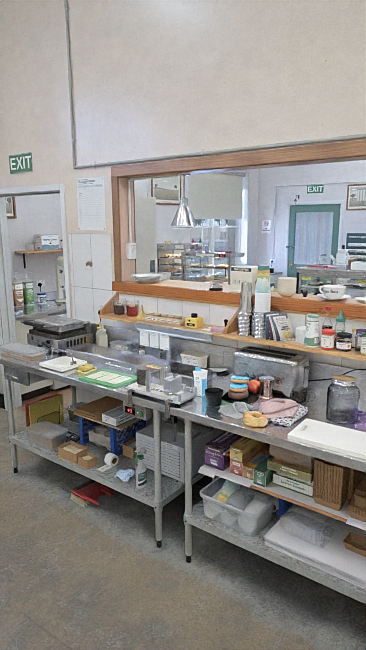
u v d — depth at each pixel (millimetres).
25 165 3897
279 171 9077
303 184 8819
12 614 2247
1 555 2648
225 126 2752
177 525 2905
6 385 3373
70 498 3187
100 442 3245
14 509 3075
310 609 2269
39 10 3500
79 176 3546
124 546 2718
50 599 2336
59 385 5217
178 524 2915
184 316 3166
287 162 2566
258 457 2505
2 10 3746
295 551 2186
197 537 2793
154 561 2596
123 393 2593
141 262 4515
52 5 3412
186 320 2955
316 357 2653
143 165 3141
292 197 9011
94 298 3668
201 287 3140
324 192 8633
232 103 2701
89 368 2977
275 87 2536
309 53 2401
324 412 2320
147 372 2495
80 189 3562
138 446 2996
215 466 2477
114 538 2787
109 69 3198
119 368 3021
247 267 2843
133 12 3002
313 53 2389
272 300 2725
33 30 3574
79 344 3498
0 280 4453
